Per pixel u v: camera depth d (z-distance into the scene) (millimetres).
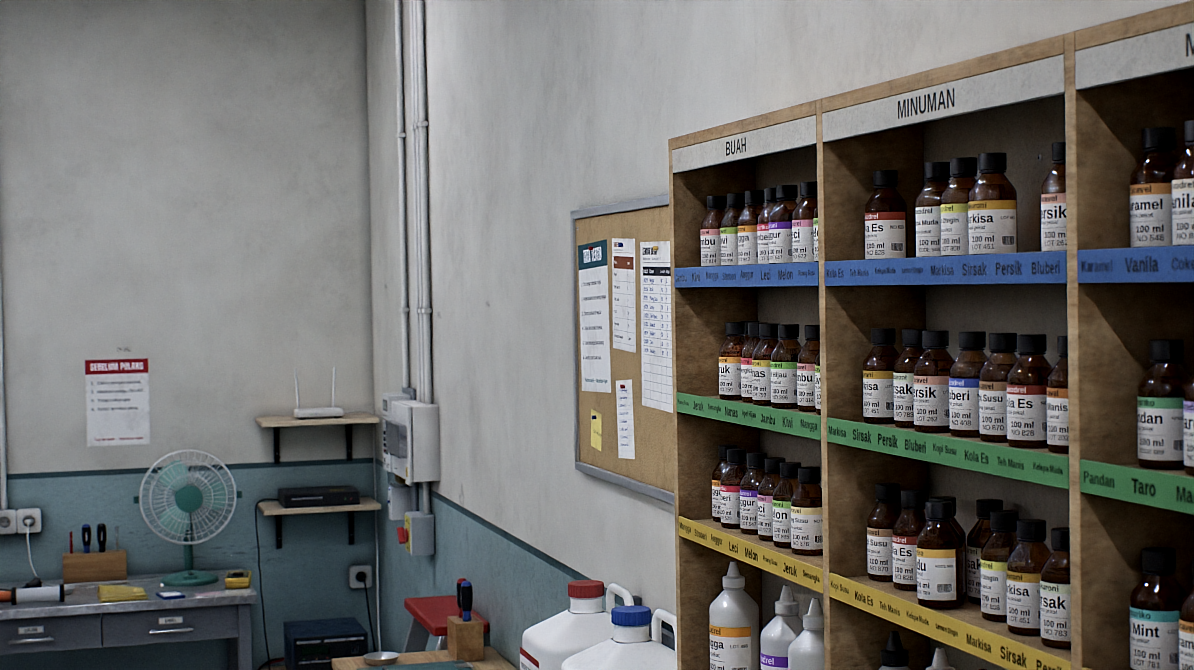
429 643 5416
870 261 1975
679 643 2653
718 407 2462
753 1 2684
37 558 6039
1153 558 1545
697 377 2648
